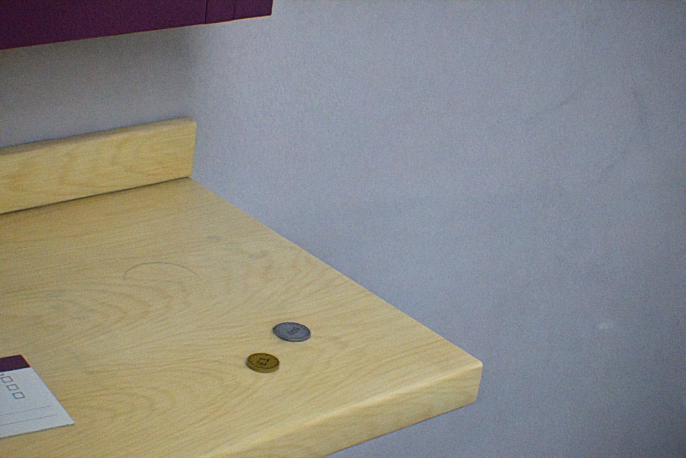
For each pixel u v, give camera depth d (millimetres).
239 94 1327
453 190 1563
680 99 1756
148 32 1239
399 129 1475
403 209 1525
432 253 1582
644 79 1696
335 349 1073
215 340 1064
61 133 1224
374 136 1456
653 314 1906
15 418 946
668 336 1951
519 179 1625
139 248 1177
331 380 1035
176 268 1154
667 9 1671
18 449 919
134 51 1237
